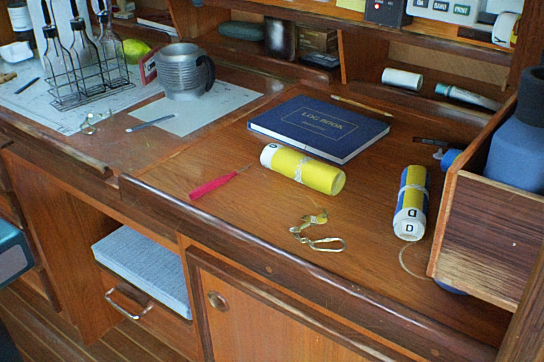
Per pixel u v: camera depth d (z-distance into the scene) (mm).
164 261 1184
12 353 913
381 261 677
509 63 808
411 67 1227
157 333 1251
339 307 629
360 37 1128
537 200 364
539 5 483
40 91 1163
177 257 1194
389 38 917
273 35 1225
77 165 884
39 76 1220
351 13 954
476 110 971
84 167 871
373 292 598
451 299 617
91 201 969
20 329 1626
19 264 807
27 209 1235
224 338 879
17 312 1687
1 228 801
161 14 1556
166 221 786
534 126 390
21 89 1156
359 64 1168
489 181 383
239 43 1389
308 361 749
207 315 874
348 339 653
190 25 1410
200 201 796
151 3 1709
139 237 1256
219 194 810
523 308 413
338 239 710
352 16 955
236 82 1170
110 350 1560
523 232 384
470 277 436
